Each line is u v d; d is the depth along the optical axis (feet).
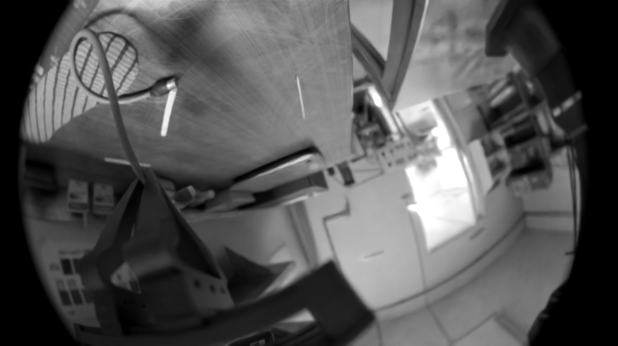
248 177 1.455
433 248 4.870
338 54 0.501
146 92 0.317
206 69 0.390
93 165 0.389
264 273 1.754
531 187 2.195
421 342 2.477
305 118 0.893
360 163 6.024
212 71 0.408
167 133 0.565
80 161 0.293
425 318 3.515
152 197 0.178
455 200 15.118
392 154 4.016
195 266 0.204
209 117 0.606
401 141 3.996
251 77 0.498
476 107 4.795
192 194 0.447
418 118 10.303
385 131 4.436
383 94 0.932
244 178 1.465
